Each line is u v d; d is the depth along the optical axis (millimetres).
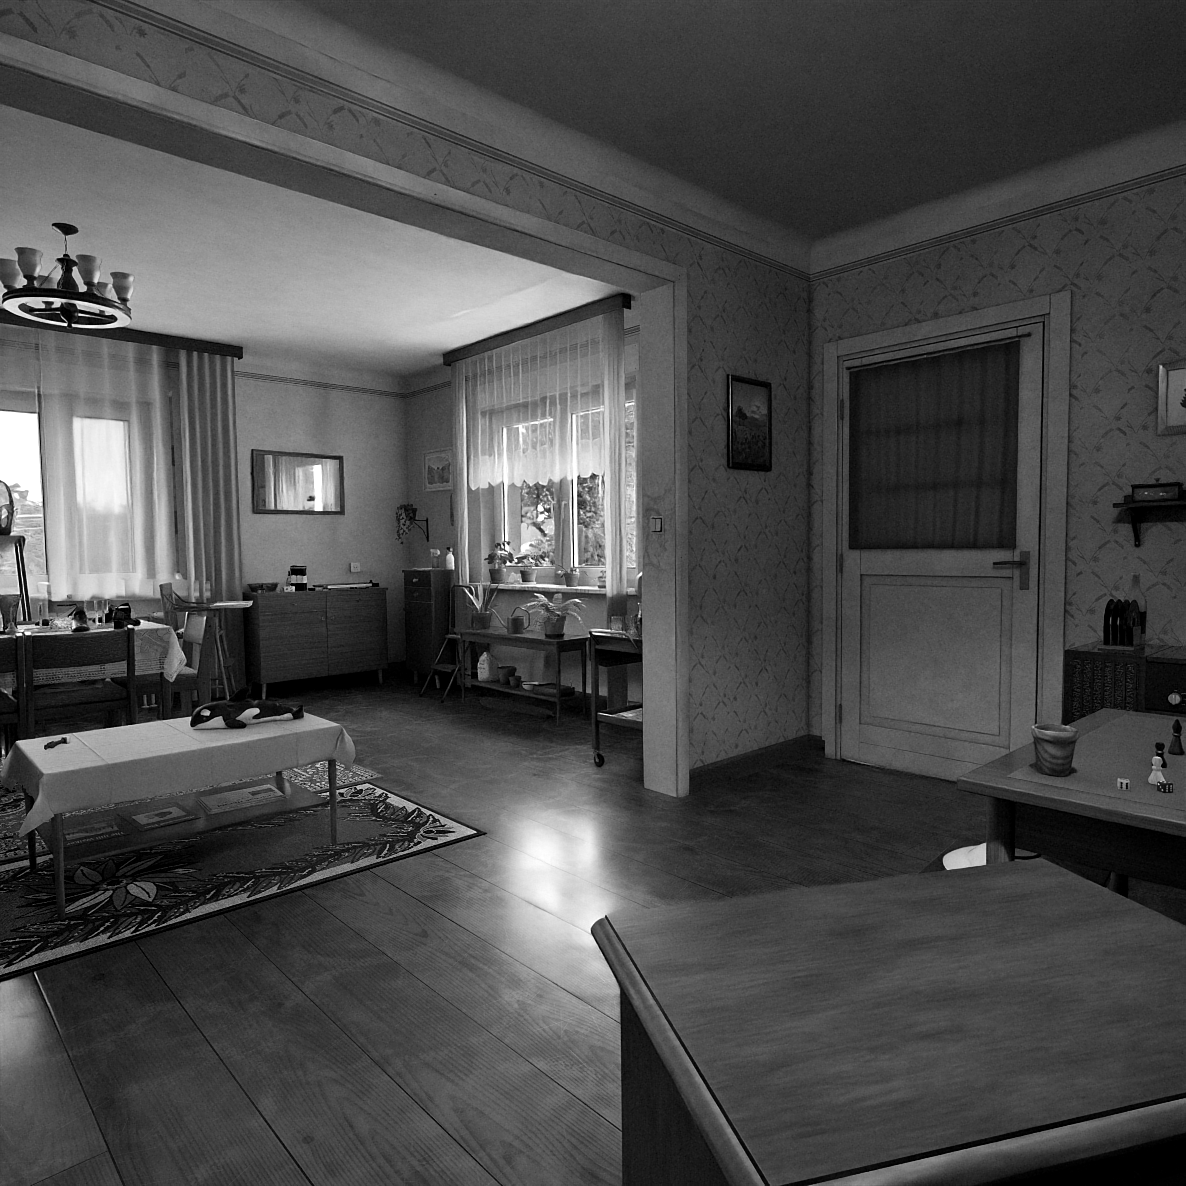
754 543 4023
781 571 4191
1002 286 3575
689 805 3562
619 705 5255
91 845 2677
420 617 6684
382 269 4543
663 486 3652
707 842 3114
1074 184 3351
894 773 4021
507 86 2759
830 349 4197
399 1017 1973
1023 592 3568
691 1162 768
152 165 3292
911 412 3891
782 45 2551
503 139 2912
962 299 3705
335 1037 1895
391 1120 1617
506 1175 1472
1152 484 3075
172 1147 1551
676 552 3618
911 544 3922
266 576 6612
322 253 4288
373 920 2491
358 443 7121
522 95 2815
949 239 3737
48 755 2679
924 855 2958
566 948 2303
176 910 2564
